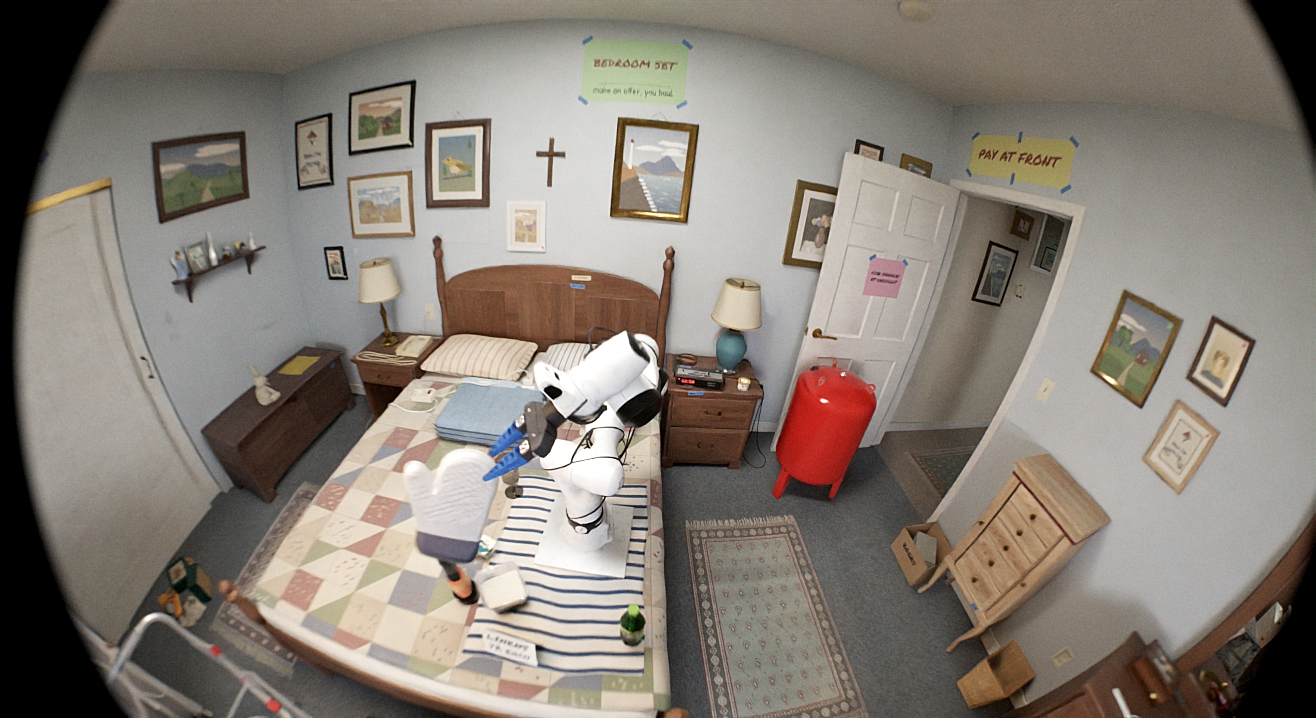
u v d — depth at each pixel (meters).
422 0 1.004
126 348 0.541
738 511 2.058
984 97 1.386
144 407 0.641
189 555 0.721
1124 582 0.590
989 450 1.524
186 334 0.961
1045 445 1.176
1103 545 0.748
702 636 1.347
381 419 1.424
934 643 1.235
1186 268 0.516
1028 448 1.273
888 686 1.078
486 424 1.394
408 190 1.789
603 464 0.937
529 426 0.630
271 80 1.161
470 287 2.055
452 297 2.073
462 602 0.805
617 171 1.874
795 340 2.445
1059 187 1.093
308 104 1.405
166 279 0.780
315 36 0.964
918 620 1.370
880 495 2.219
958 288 2.333
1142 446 0.683
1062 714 0.392
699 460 2.322
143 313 0.638
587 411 0.628
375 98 1.494
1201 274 0.453
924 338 2.301
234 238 1.264
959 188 1.788
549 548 1.054
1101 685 0.344
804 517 2.039
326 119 1.476
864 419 1.786
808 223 2.063
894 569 1.679
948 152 1.853
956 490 1.695
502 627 0.788
